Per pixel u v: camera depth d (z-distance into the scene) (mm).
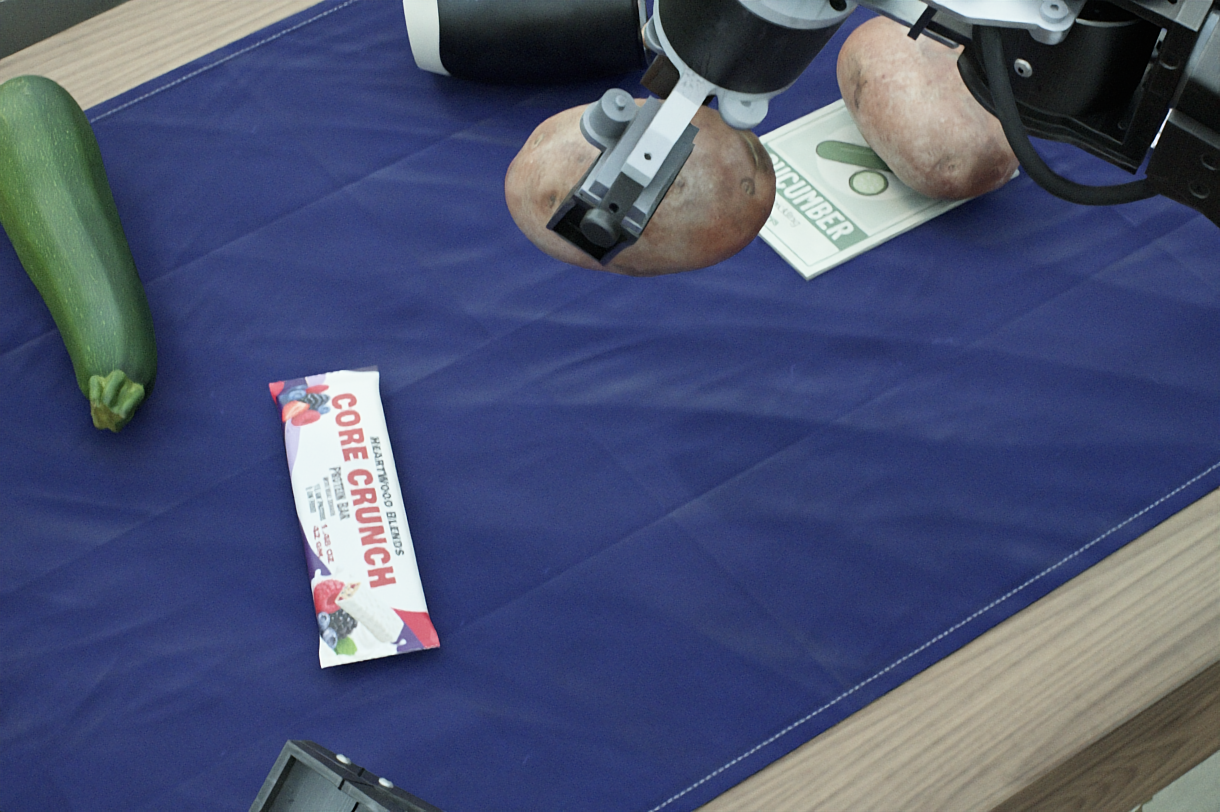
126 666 1068
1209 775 1507
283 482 1132
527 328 1188
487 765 1032
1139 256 1207
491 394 1162
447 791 1024
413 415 1155
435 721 1047
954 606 1077
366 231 1232
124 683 1063
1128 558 1093
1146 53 871
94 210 1187
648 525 1110
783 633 1071
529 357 1176
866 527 1106
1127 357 1165
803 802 1018
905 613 1075
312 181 1256
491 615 1081
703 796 1019
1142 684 1050
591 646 1069
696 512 1114
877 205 1230
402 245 1225
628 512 1115
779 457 1133
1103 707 1043
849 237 1216
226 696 1057
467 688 1057
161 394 1168
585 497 1121
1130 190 884
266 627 1080
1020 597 1079
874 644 1065
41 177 1192
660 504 1118
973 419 1144
